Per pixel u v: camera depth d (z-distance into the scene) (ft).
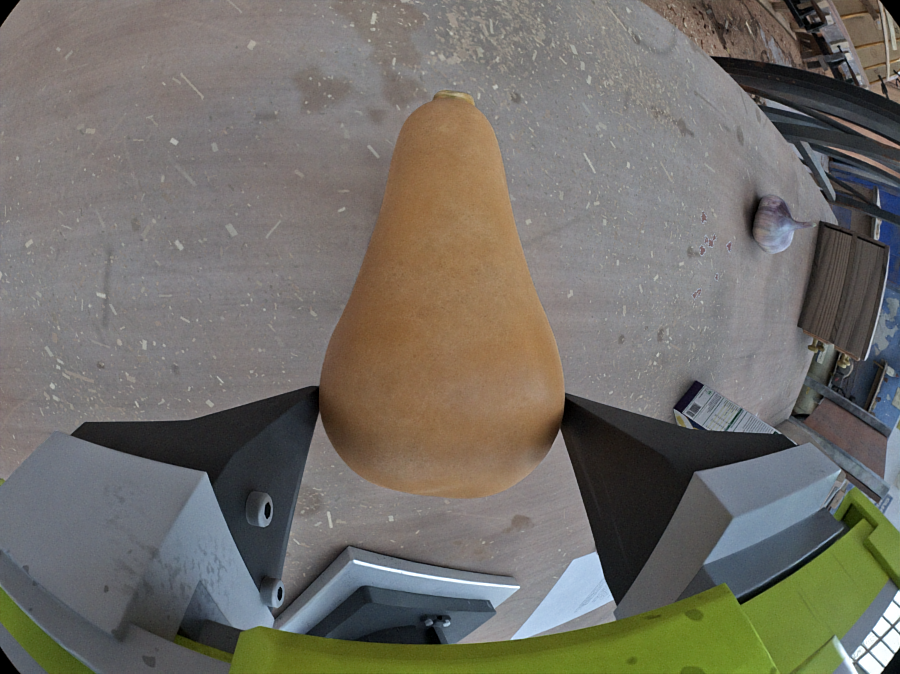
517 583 0.980
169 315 0.421
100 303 0.366
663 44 0.537
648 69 0.550
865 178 5.293
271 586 0.169
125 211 0.345
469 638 1.136
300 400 0.277
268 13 0.318
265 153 0.402
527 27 0.448
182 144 0.350
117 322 0.388
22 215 0.250
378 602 0.671
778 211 0.745
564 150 0.556
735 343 1.047
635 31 0.506
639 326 0.781
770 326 1.174
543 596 1.189
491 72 0.464
